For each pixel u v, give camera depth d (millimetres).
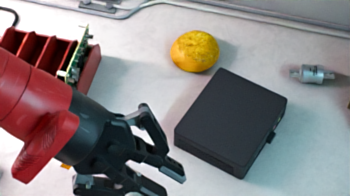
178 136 1018
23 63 736
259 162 1031
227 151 996
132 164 1027
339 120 1074
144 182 834
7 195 997
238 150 998
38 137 710
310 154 1039
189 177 1016
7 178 1012
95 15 1194
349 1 1153
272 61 1140
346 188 1007
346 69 1131
